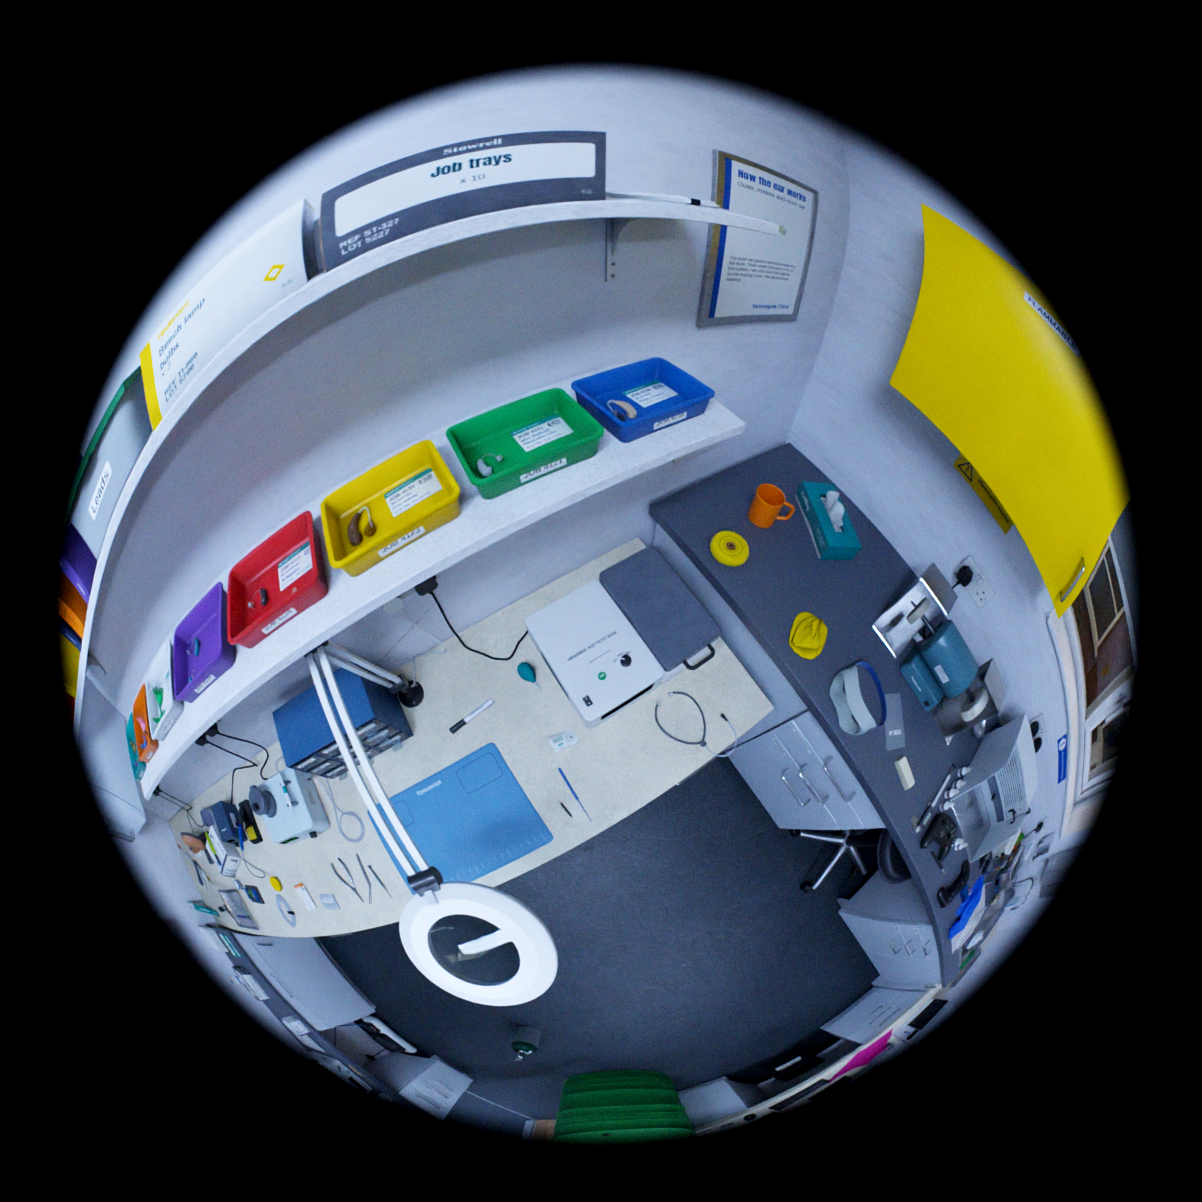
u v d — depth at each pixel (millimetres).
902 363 478
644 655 889
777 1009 886
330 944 999
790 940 1134
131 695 271
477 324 436
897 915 721
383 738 814
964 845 514
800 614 887
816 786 958
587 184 182
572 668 875
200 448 269
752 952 1129
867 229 376
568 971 1122
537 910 1272
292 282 136
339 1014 405
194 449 259
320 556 421
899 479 869
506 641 1010
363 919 633
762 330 710
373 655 874
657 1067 691
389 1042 462
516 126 118
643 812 1483
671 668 864
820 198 333
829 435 1026
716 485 1075
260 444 355
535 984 332
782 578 937
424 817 794
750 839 1407
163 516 261
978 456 423
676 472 1012
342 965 932
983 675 648
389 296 325
